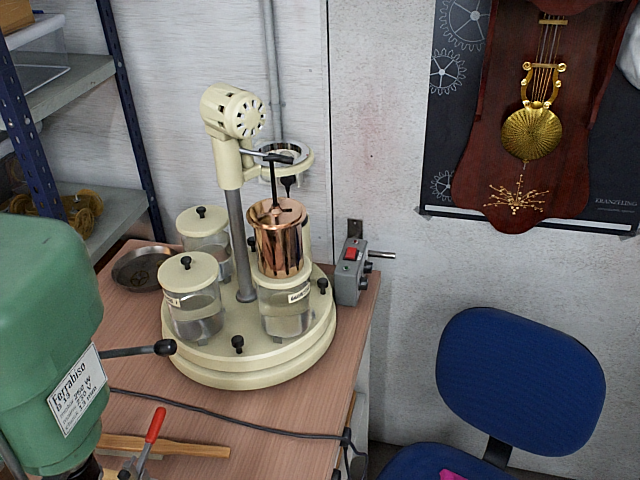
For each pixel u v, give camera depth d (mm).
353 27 1230
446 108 1281
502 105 1227
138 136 1506
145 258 1345
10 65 1057
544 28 1120
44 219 429
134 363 1076
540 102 1177
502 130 1227
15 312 354
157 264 1298
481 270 1511
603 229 1356
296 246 905
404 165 1390
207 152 1510
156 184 1616
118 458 909
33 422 413
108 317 1184
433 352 1727
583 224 1362
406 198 1441
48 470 466
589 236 1377
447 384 1448
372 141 1374
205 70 1374
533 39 1137
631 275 1410
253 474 879
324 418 959
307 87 1334
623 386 1620
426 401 1862
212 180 1559
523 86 1164
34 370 377
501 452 1556
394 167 1399
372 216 1498
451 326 1372
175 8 1303
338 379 1028
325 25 1242
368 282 1249
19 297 358
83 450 477
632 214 1317
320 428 943
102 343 1122
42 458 435
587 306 1494
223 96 825
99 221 1491
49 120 1578
